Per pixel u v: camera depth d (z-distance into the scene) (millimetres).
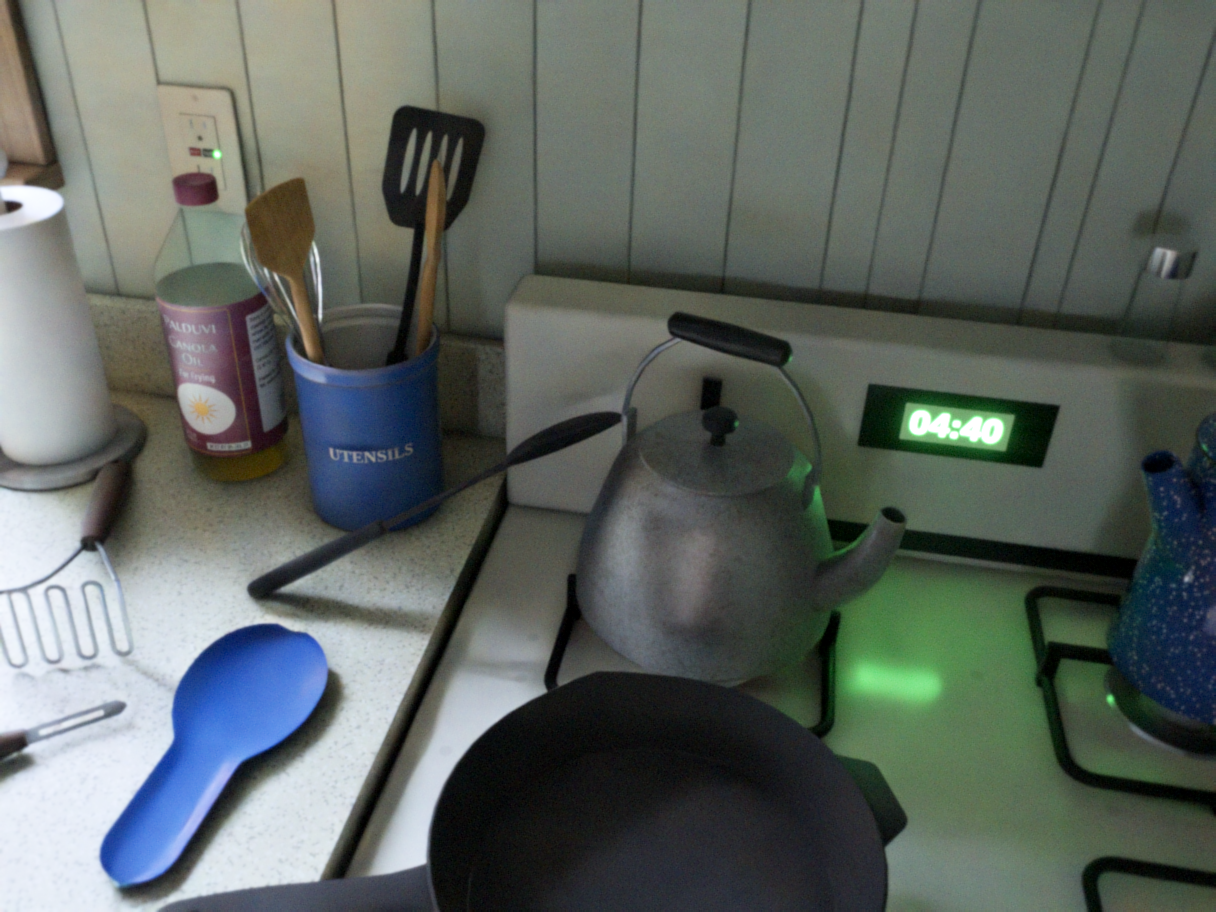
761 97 900
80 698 793
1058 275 934
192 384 961
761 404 933
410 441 928
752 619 773
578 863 662
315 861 687
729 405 939
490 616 912
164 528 961
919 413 910
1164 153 869
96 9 960
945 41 854
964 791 776
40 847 689
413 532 968
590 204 975
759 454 793
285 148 998
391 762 797
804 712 834
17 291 924
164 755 730
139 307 1092
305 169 1005
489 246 1014
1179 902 707
